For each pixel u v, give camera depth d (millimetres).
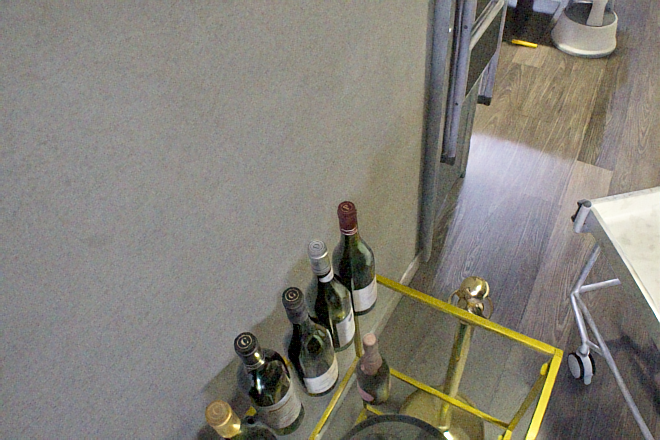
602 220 1335
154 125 616
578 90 2933
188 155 687
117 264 642
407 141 1505
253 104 775
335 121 1039
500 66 3169
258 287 998
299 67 851
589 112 2793
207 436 1032
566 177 2485
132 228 644
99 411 706
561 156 2585
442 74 1473
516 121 2803
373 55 1089
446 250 2266
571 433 1688
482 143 2712
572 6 3197
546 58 3180
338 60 961
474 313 1047
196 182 721
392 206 1605
